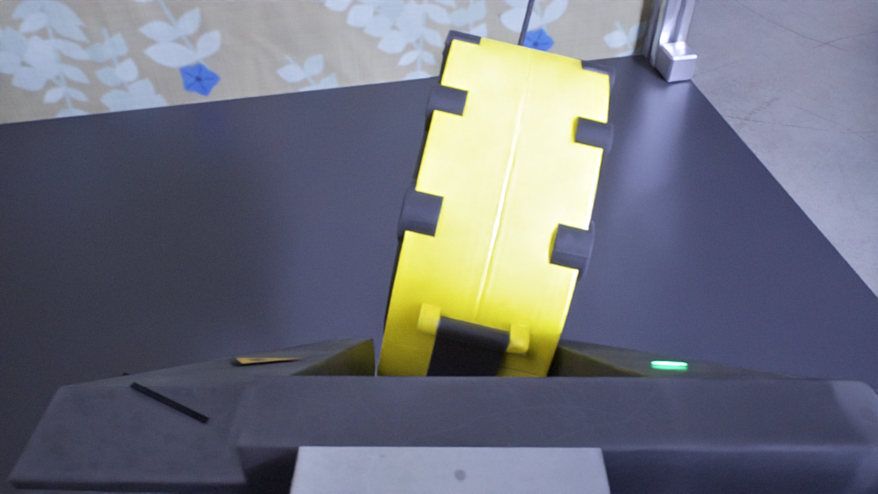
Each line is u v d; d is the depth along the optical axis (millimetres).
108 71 427
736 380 59
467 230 121
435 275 122
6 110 431
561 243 120
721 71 2219
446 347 124
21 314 325
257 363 88
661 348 309
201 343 312
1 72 415
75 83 428
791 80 2178
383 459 53
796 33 2394
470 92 126
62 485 57
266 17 424
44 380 298
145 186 391
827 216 1727
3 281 340
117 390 64
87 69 424
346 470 52
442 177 122
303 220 370
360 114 441
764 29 2416
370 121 436
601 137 124
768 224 366
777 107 2071
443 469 52
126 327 319
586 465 52
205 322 321
